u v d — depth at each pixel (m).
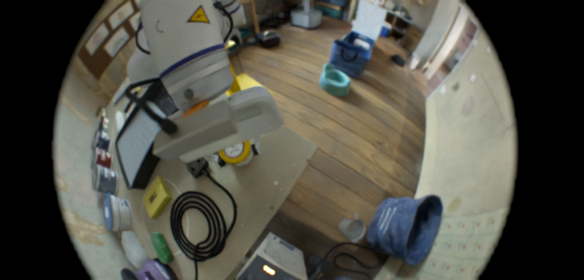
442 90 0.911
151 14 0.053
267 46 1.617
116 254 0.134
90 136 0.292
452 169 0.584
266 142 0.314
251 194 0.276
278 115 0.219
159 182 0.264
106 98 0.651
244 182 0.285
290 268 0.509
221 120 0.106
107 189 0.220
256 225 0.254
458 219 0.332
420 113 1.243
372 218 0.922
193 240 0.240
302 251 0.875
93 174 0.174
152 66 0.167
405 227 0.533
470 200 0.287
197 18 0.089
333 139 1.165
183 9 0.071
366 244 0.852
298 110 1.275
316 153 1.129
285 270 0.479
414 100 1.314
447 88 0.817
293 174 0.287
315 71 1.457
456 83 0.628
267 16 2.157
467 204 0.303
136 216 0.249
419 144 1.107
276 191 0.277
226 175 0.291
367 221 0.918
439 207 0.494
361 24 1.300
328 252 0.839
